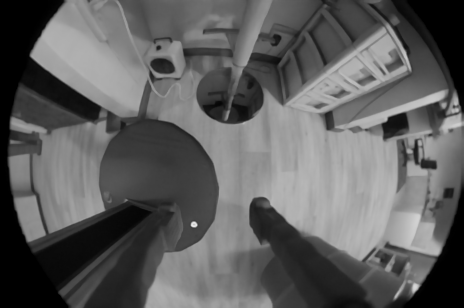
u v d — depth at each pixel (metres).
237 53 0.393
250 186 0.702
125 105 0.437
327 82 0.453
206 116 0.697
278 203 0.720
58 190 0.376
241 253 0.652
